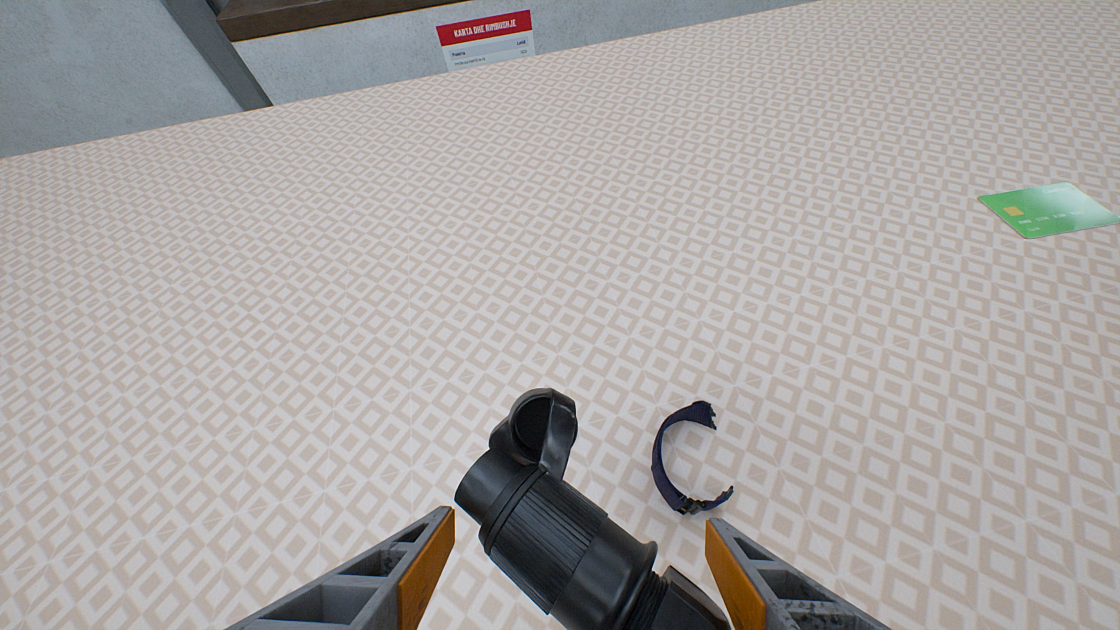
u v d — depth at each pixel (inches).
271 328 12.85
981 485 8.75
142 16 32.78
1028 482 8.71
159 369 12.28
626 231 14.06
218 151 19.37
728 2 26.77
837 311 11.54
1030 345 10.49
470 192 16.01
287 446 10.53
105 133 38.95
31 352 13.08
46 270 15.36
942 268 12.10
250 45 23.06
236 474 10.21
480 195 15.85
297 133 19.75
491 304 12.69
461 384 11.16
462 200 15.76
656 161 16.19
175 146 19.98
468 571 8.60
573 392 10.76
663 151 16.54
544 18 25.19
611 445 9.88
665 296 12.33
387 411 10.88
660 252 13.37
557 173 16.26
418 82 21.84
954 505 8.58
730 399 10.30
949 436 9.37
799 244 13.09
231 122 20.94
